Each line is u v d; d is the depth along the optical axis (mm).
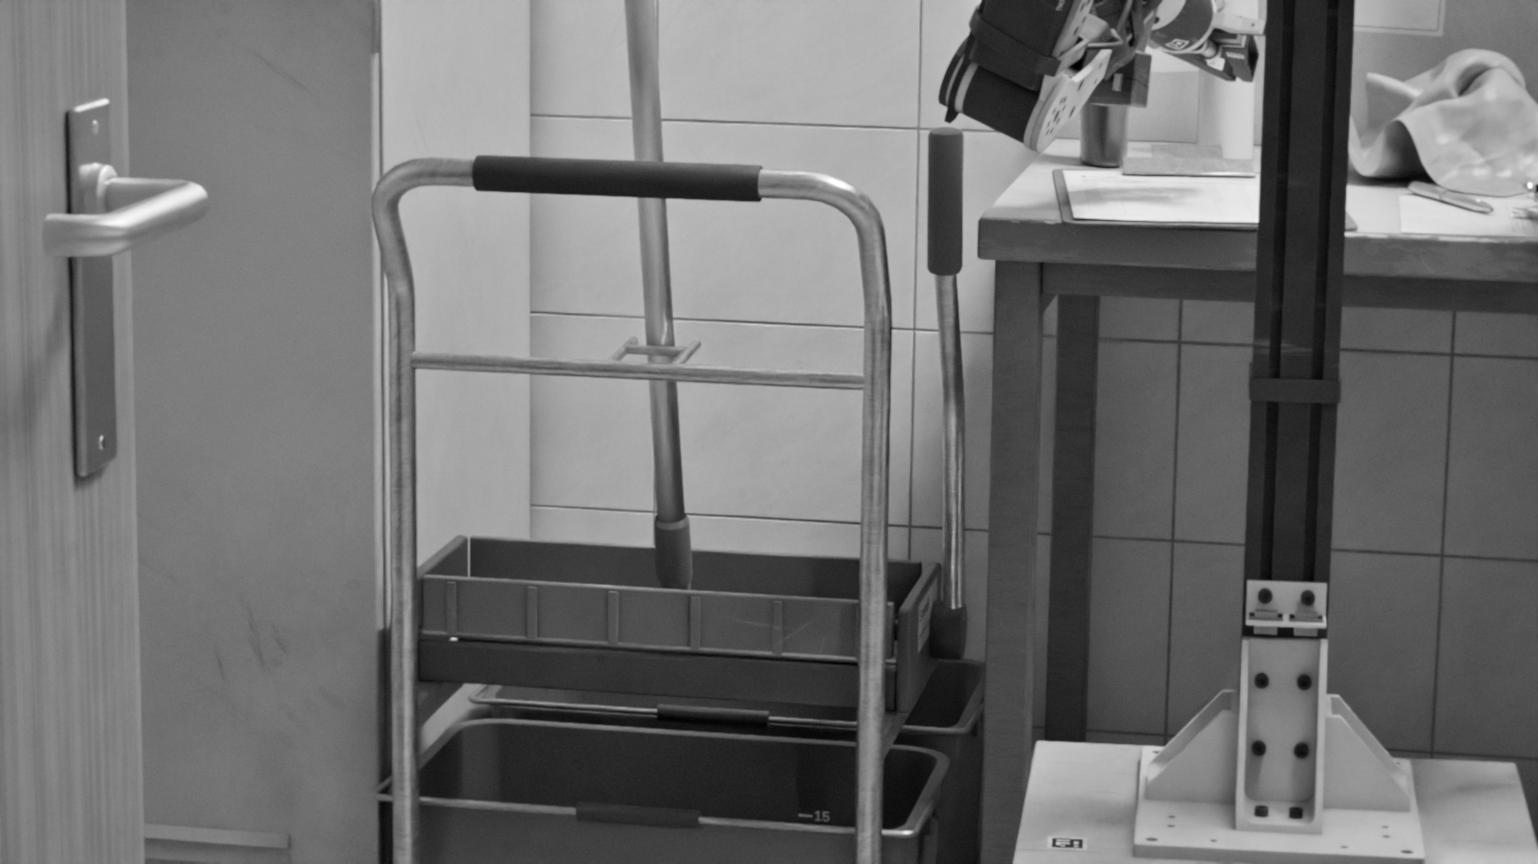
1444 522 3404
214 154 3022
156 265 3051
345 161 3002
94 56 1783
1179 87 3352
